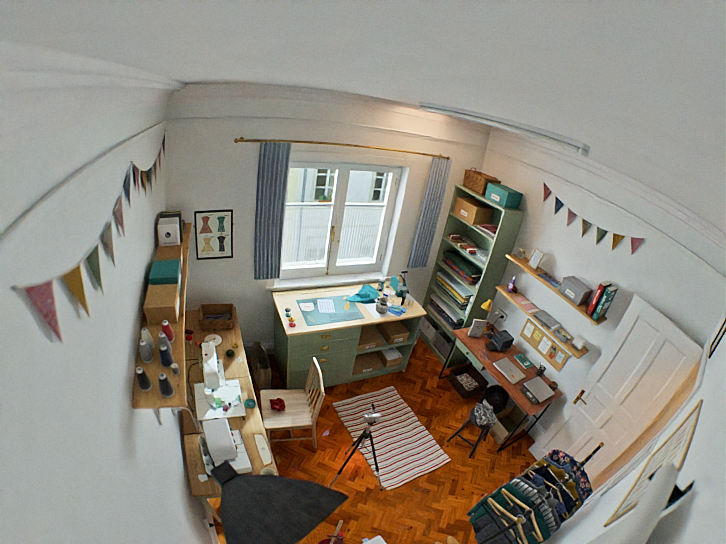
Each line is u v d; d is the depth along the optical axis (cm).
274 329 347.9
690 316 148.2
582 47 15.8
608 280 228.6
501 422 314.1
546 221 290.9
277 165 267.6
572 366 263.5
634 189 192.4
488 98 73.8
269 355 371.8
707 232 129.6
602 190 226.3
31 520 15.9
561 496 114.6
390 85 107.8
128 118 109.2
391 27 27.8
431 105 180.5
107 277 94.4
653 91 15.4
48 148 43.9
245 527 72.8
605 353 213.7
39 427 31.7
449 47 31.5
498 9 15.6
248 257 305.8
